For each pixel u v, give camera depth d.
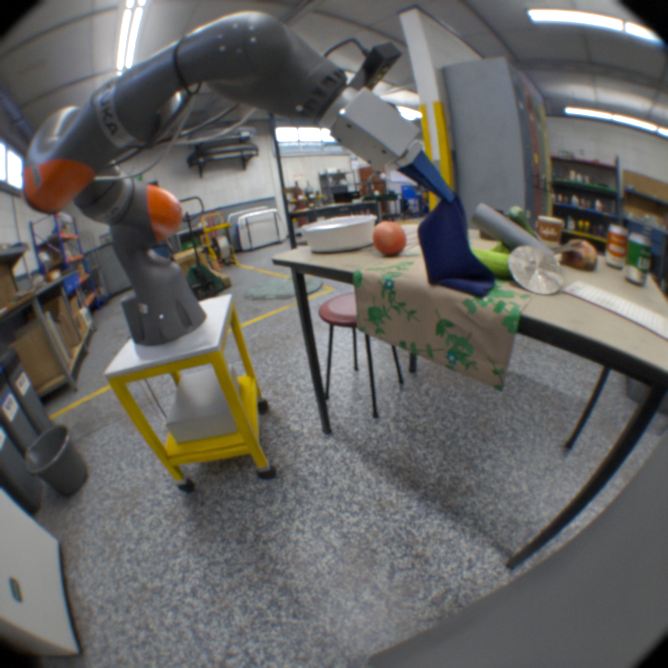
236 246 6.065
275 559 0.674
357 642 0.420
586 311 0.280
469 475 0.841
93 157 0.240
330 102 0.249
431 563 0.600
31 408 1.025
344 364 1.577
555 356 1.310
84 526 0.684
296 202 6.630
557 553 0.201
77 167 0.234
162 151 4.323
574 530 0.510
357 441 1.080
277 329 2.101
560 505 0.612
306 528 0.769
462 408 1.137
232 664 0.346
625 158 1.601
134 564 0.597
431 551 0.634
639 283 0.329
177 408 0.885
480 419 1.058
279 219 6.145
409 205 8.658
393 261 0.565
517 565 0.476
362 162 7.624
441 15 1.583
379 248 0.597
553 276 0.344
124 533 0.704
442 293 0.388
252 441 0.842
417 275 0.464
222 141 5.042
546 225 0.582
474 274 0.408
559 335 0.263
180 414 0.855
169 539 0.716
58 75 0.926
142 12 0.659
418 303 0.428
